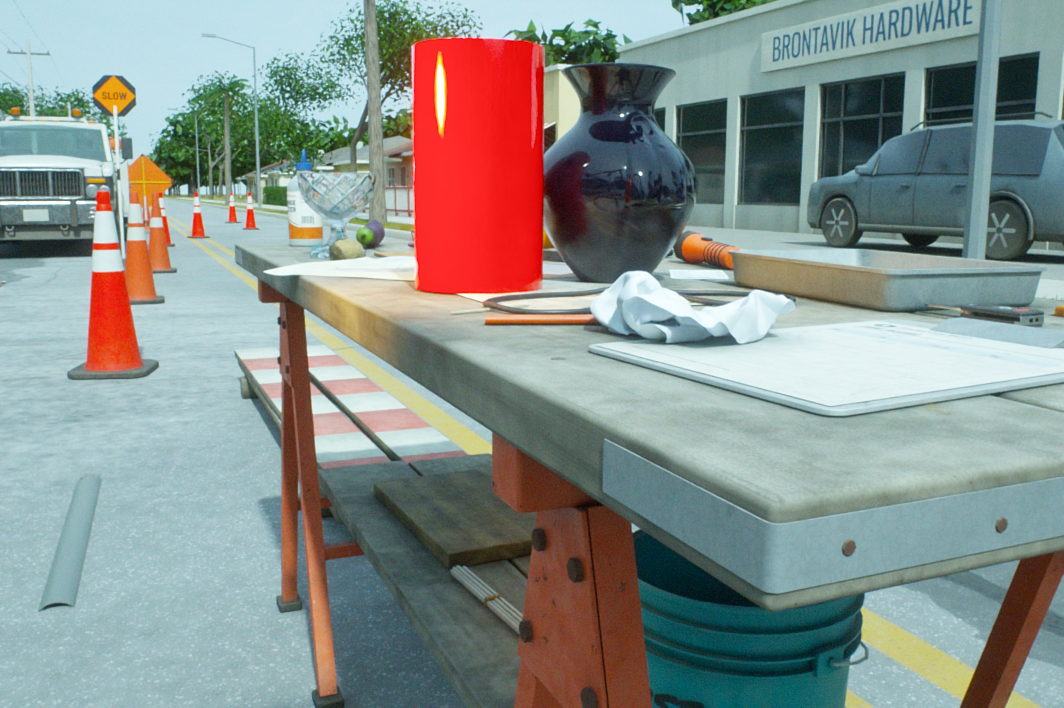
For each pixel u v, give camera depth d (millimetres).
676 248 1479
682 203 1064
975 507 373
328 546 1721
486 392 602
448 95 968
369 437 3035
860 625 920
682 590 1084
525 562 1561
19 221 12686
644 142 1063
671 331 640
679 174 1060
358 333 935
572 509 618
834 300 947
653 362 583
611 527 612
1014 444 410
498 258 995
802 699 873
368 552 1646
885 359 595
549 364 598
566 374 566
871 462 382
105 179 13147
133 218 7713
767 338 679
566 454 494
